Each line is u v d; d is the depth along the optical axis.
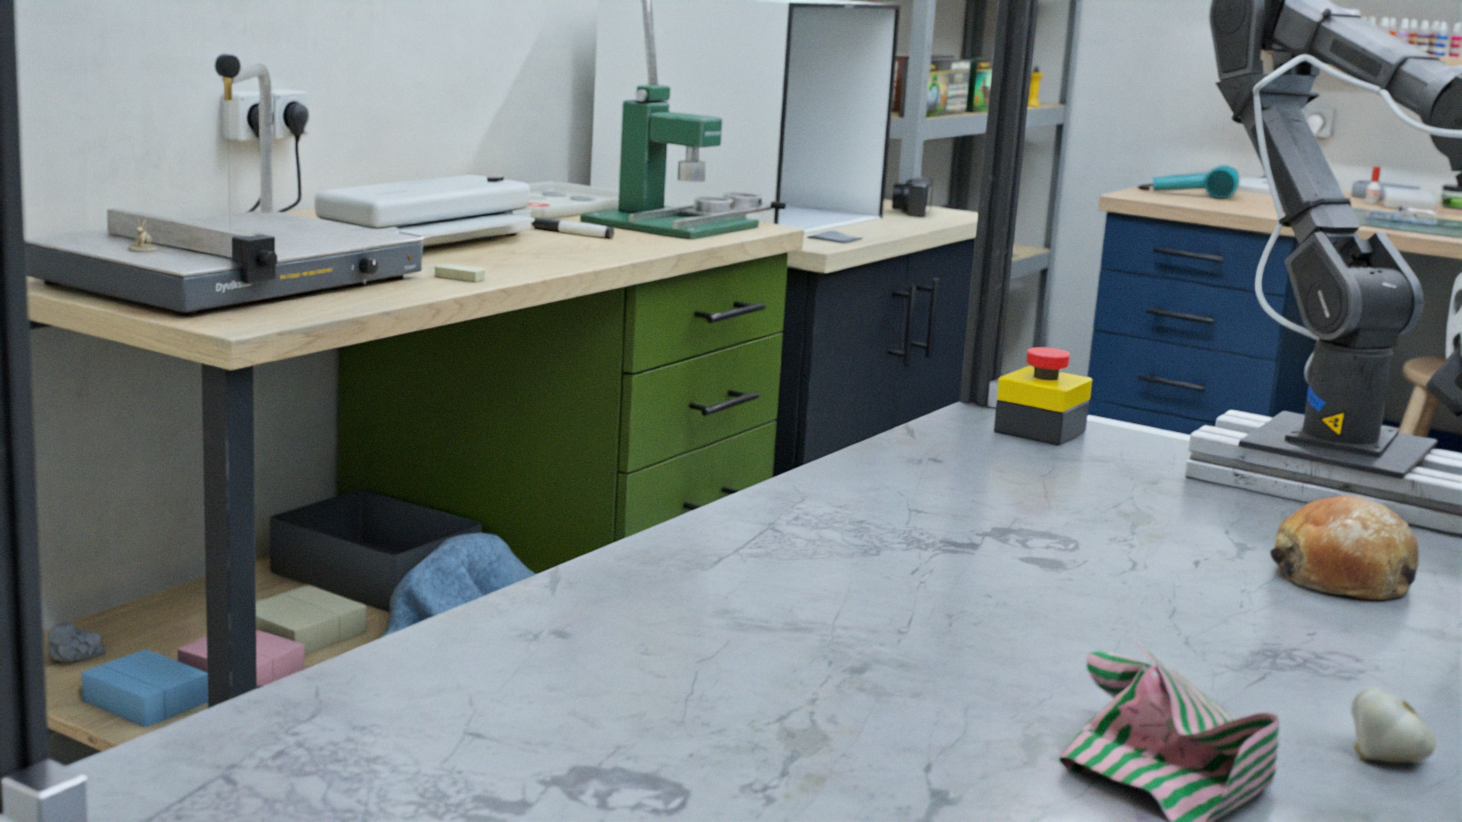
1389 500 1.431
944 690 1.038
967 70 3.924
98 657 2.287
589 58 3.200
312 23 2.603
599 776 0.903
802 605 1.161
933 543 1.304
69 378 2.349
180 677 2.148
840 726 0.980
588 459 2.529
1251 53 1.513
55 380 2.330
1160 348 3.785
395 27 2.754
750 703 1.003
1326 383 1.466
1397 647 1.151
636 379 2.470
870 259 2.983
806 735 0.966
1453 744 1.005
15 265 0.762
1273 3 1.512
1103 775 0.939
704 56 2.960
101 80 2.302
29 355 0.777
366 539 2.781
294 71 2.590
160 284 1.860
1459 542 1.384
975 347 1.722
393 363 2.707
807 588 1.194
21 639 0.805
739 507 1.361
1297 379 3.843
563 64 3.137
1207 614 1.191
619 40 3.049
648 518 2.567
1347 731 1.014
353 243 2.079
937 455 1.542
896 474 1.476
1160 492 1.471
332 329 1.902
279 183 2.607
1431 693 1.077
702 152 2.999
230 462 1.851
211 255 1.948
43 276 1.968
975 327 1.715
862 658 1.078
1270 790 0.933
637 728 0.961
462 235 2.409
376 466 2.770
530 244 2.458
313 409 2.760
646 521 2.564
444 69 2.870
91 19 2.271
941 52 4.455
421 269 2.157
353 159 2.730
